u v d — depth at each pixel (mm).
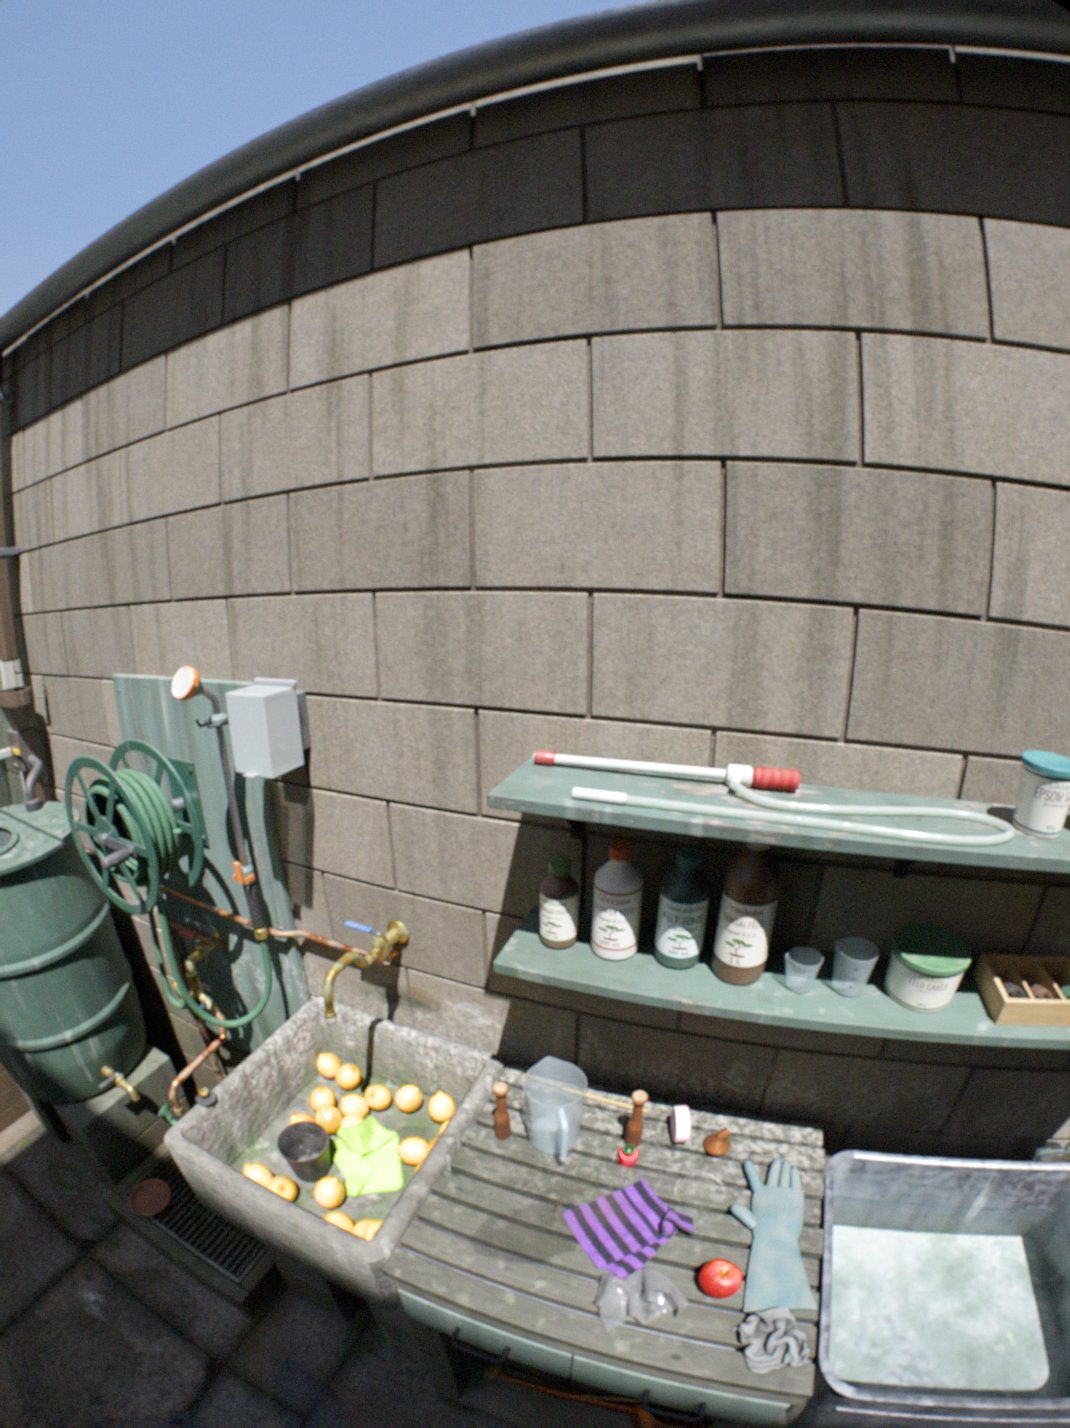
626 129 681
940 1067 895
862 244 626
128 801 1082
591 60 602
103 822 1151
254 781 1267
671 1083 1115
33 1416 710
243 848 1252
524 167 751
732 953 844
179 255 1024
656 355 783
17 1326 911
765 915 817
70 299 1129
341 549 1060
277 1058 1196
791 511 781
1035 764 633
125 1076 1532
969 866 803
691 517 837
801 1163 894
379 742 1139
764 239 673
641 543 874
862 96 540
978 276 577
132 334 1127
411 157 803
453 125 761
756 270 693
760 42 525
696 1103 1114
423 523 988
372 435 986
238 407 1073
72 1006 1346
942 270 595
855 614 791
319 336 962
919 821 720
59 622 1488
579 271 781
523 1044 1223
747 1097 1060
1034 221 518
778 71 568
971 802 770
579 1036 1169
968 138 507
